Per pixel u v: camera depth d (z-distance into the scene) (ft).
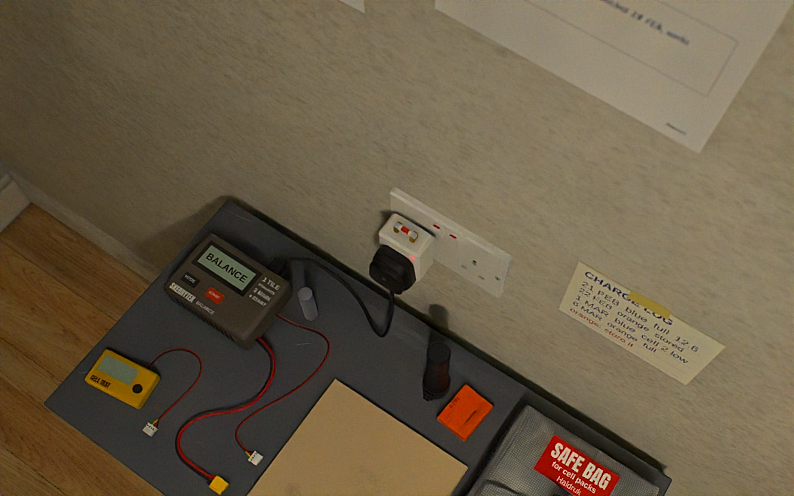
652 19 1.426
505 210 2.276
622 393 2.816
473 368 3.171
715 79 1.451
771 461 2.555
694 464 2.945
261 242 3.382
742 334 2.070
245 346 3.117
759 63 1.371
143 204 4.696
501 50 1.737
